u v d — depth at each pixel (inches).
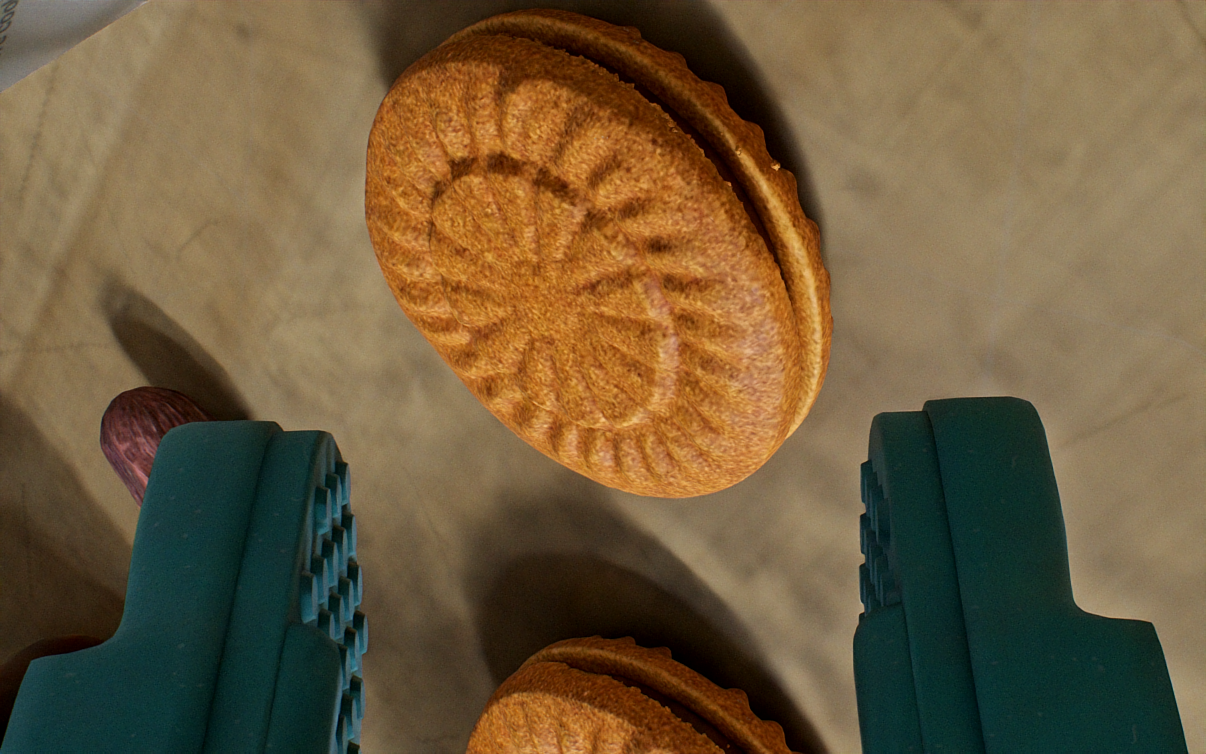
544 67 8.34
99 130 11.00
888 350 8.82
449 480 10.82
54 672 5.78
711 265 8.27
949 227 8.35
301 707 5.74
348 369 10.83
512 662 11.27
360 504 11.33
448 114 8.64
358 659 6.94
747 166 8.35
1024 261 8.23
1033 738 5.52
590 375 8.87
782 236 8.42
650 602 10.43
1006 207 8.16
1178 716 5.61
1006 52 7.83
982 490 6.27
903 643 5.85
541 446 9.40
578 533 10.47
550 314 8.81
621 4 8.71
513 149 8.51
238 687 5.76
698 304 8.34
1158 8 7.41
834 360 9.01
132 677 5.74
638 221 8.29
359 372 10.80
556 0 8.89
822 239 8.73
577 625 10.82
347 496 6.81
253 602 6.00
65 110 11.07
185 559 6.12
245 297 11.01
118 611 13.22
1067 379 8.39
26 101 11.21
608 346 8.73
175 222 11.02
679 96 8.37
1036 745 5.50
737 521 9.81
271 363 11.16
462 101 8.57
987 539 6.12
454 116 8.63
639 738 9.97
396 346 10.54
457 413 10.53
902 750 5.58
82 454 12.58
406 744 12.19
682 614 10.34
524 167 8.53
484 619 11.22
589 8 8.81
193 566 6.09
